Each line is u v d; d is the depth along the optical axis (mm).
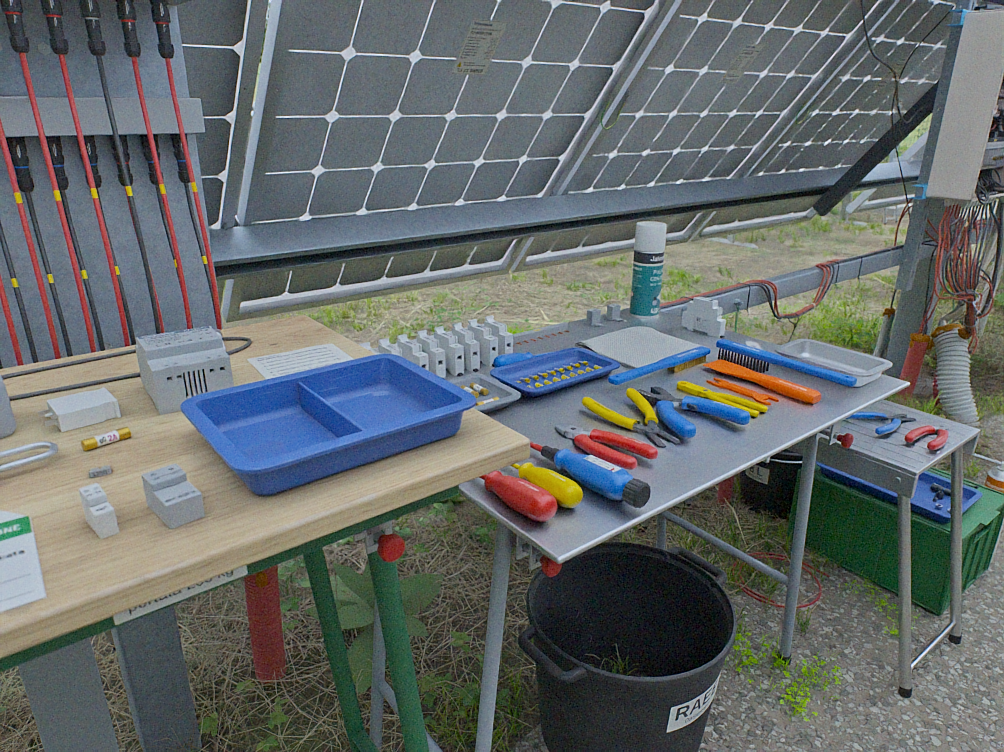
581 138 2074
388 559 646
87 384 744
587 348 1321
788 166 3051
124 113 904
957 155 2196
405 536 1945
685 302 1800
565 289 4535
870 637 1606
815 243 6043
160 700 1238
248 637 1591
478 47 1602
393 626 770
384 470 583
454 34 1537
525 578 1794
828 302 4252
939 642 1593
